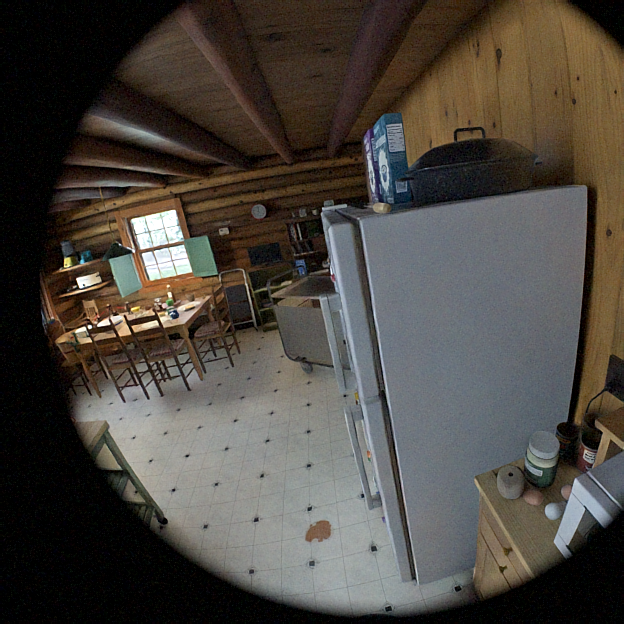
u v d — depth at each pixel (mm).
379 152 1050
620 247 746
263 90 1355
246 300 4345
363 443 2087
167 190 3721
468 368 825
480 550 922
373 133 1111
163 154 2599
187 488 1808
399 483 911
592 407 933
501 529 735
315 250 4127
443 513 987
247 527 1531
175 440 2279
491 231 728
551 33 771
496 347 826
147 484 1822
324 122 2676
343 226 652
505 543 717
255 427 2372
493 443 934
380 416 805
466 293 759
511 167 726
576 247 798
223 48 826
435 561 1080
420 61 1565
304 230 4233
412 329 754
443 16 1093
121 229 3682
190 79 1268
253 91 1262
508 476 756
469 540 1082
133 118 1185
